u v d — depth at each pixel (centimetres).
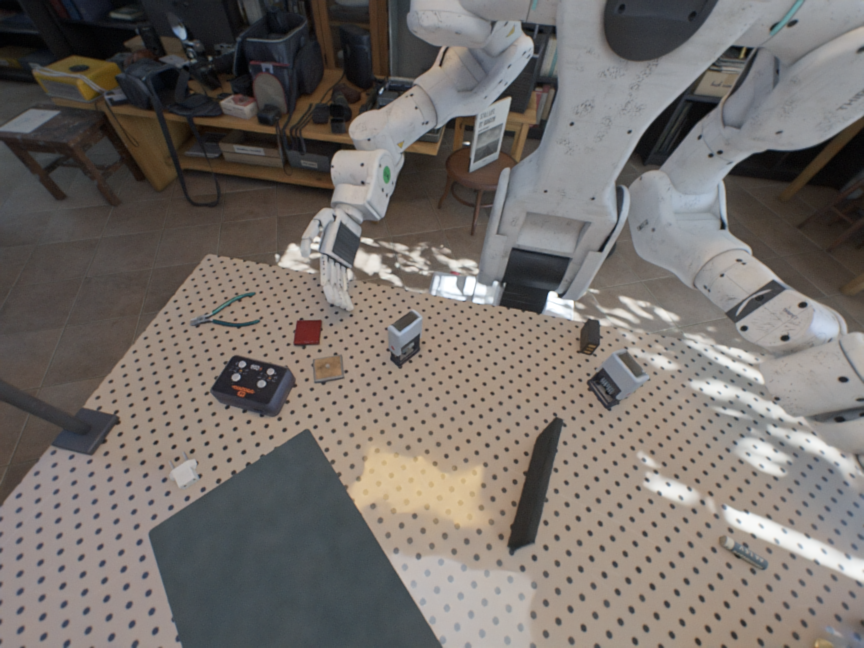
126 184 218.2
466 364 61.7
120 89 175.4
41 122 182.7
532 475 47.4
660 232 59.5
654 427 56.2
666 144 244.3
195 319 64.5
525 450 53.4
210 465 50.6
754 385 61.2
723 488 51.1
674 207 59.8
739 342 163.7
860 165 228.5
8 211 199.8
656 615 42.4
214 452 51.7
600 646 40.6
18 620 40.2
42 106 192.7
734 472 52.5
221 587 42.3
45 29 260.1
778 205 228.7
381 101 165.7
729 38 36.2
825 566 45.9
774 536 47.8
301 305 68.1
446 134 268.3
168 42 244.0
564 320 68.1
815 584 44.8
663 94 41.6
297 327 63.3
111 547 44.5
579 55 40.2
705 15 34.5
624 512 48.8
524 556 45.4
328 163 206.3
